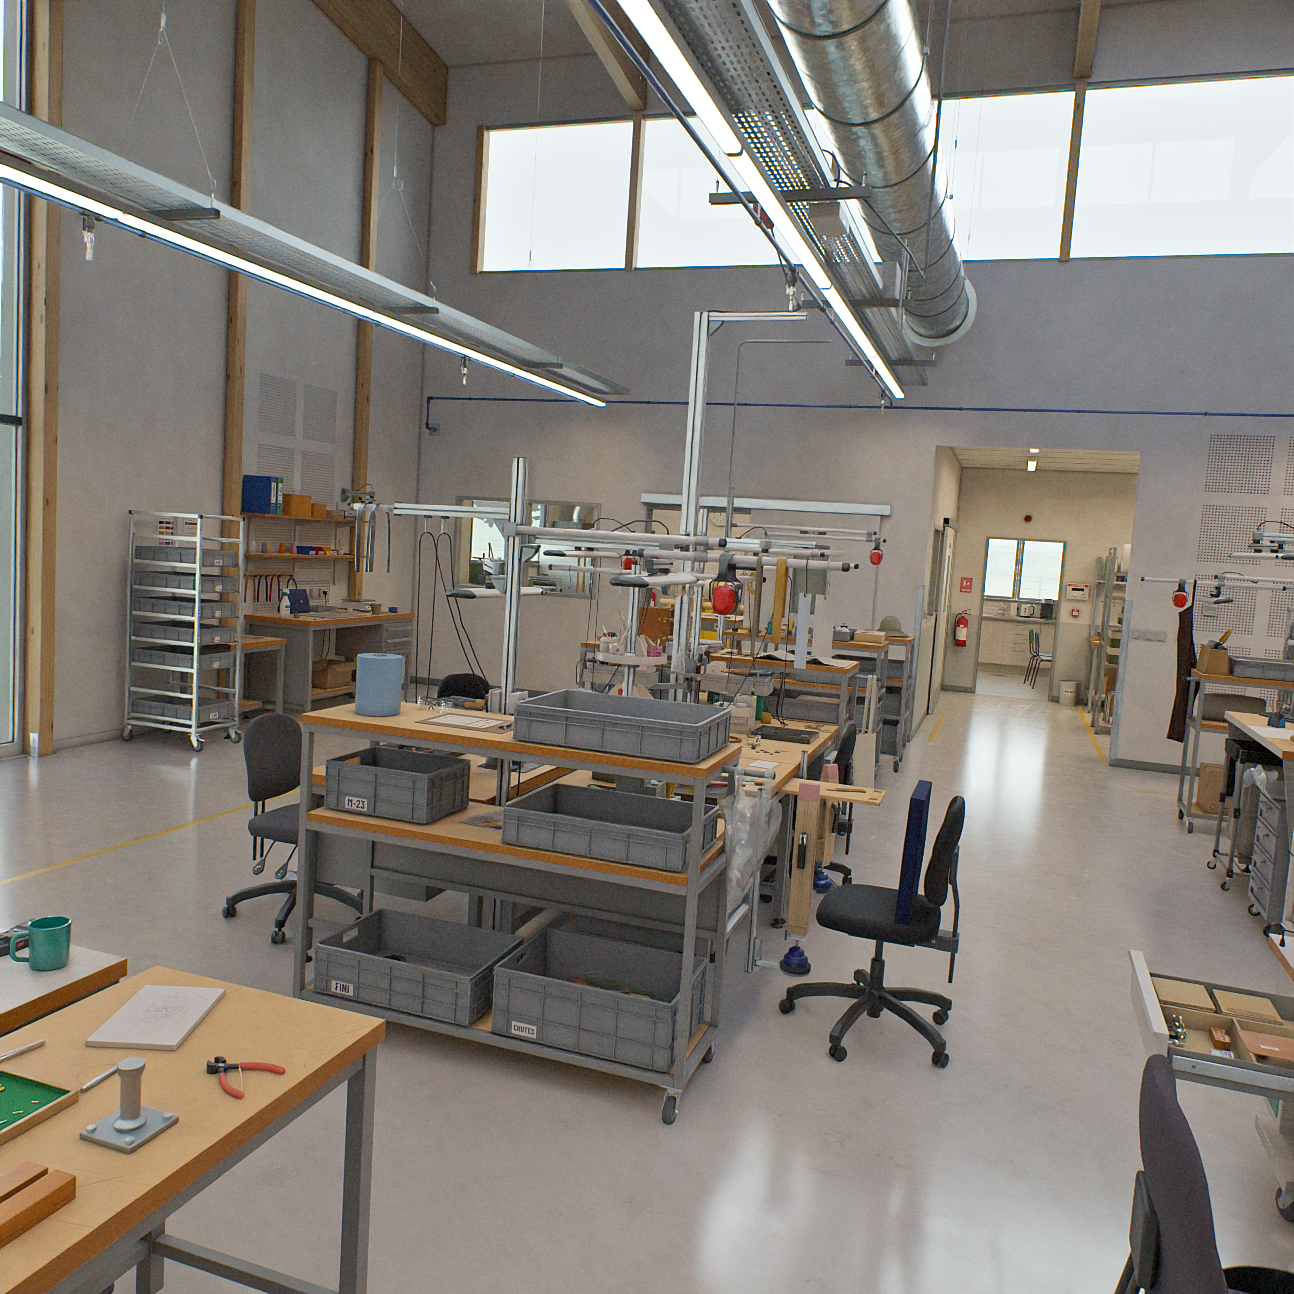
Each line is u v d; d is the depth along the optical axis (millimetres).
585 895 3658
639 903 3594
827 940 4752
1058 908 5411
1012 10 9285
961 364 9665
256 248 5724
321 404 9886
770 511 10268
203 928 4423
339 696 10538
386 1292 2393
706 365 6014
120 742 7829
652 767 3107
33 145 4279
